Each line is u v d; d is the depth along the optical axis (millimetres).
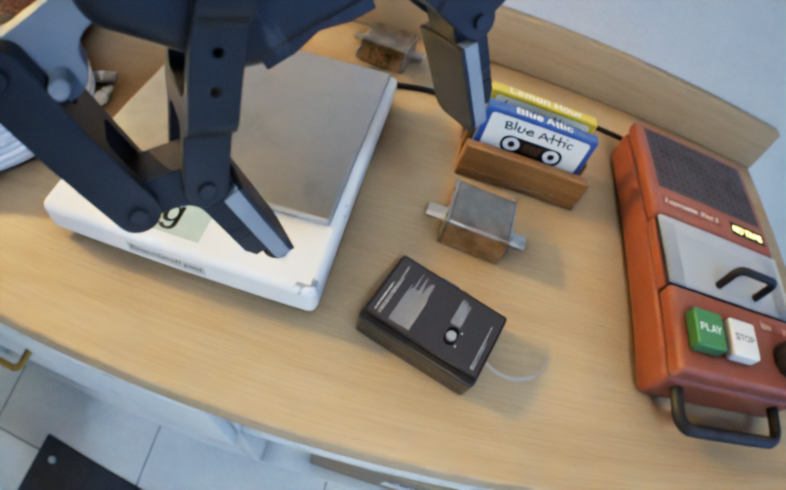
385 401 267
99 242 286
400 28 508
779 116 476
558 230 378
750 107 482
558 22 476
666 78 471
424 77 469
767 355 275
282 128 327
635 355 313
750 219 367
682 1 411
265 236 135
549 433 273
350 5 98
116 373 254
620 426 284
